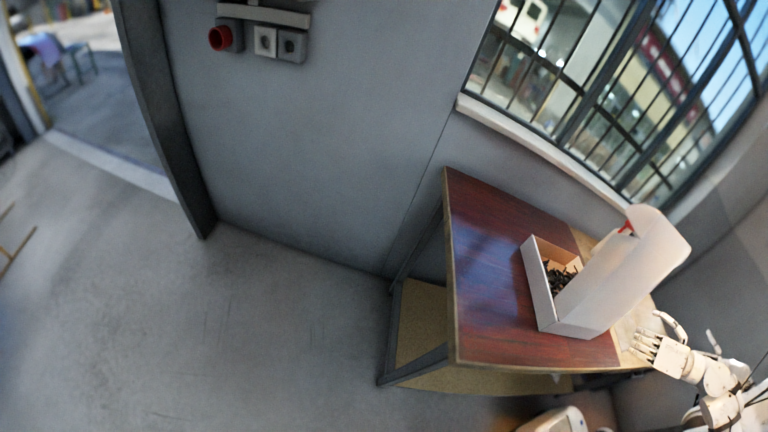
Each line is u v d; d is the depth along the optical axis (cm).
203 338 87.5
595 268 36.7
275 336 102.1
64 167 90.6
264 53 56.2
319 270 132.4
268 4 49.8
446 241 60.2
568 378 113.3
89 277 71.3
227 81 66.6
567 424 78.4
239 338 94.8
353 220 109.9
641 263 31.5
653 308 76.1
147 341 73.7
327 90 68.2
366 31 54.9
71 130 109.9
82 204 87.6
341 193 98.9
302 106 72.7
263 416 78.9
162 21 48.7
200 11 48.9
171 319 85.0
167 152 73.5
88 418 39.9
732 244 62.6
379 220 107.5
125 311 74.8
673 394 79.8
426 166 83.9
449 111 68.3
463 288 49.2
